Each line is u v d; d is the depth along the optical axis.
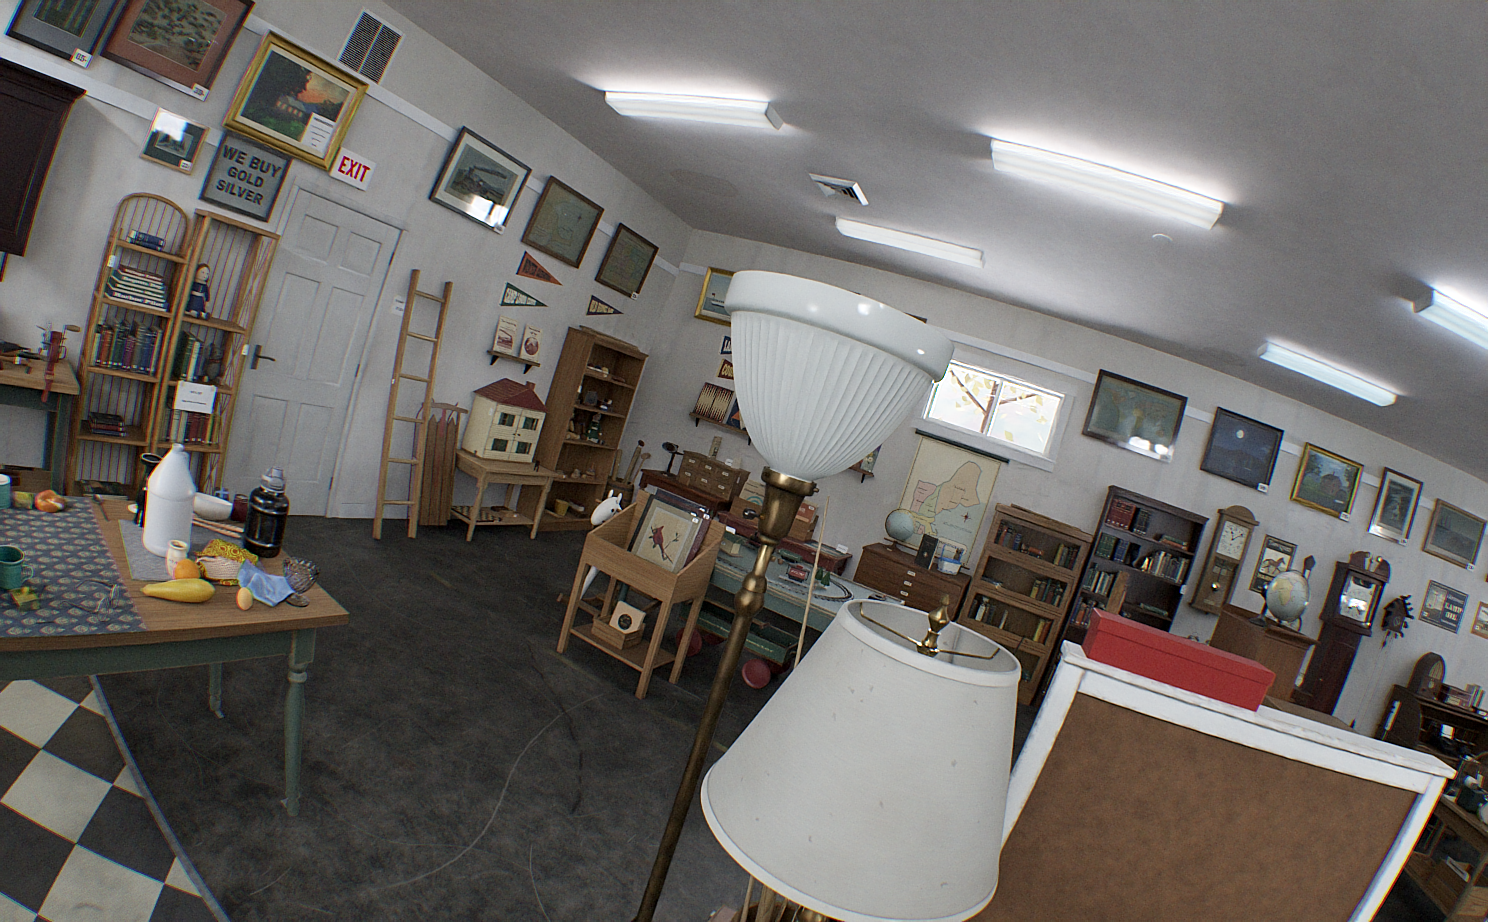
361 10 2.939
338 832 1.532
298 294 3.343
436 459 4.626
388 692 2.436
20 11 1.042
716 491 6.446
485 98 4.126
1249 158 2.258
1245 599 5.049
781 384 0.772
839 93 3.198
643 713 3.243
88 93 1.633
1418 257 2.132
